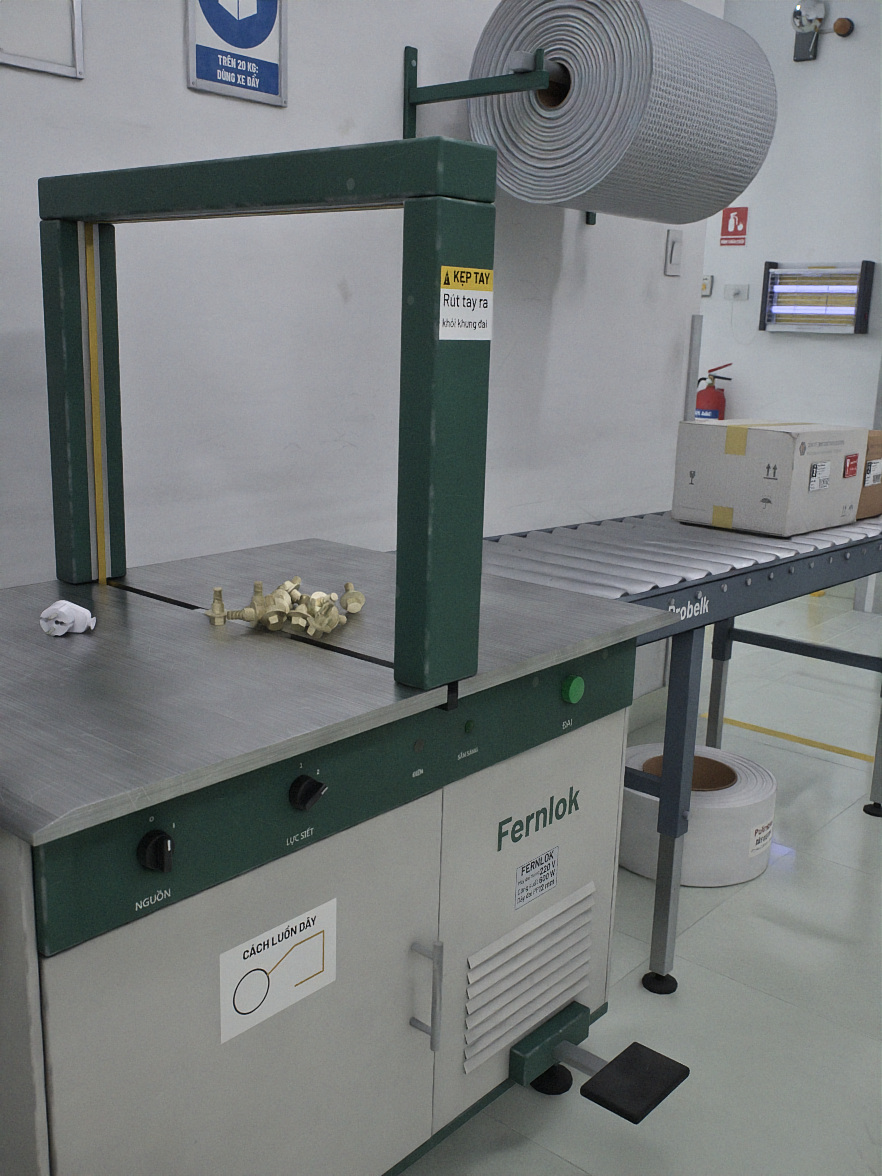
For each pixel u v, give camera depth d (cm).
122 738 105.9
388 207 121.0
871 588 489.5
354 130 217.4
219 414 205.0
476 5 236.6
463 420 118.5
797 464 237.0
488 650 137.8
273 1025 120.8
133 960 105.0
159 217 144.9
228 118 195.6
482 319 117.9
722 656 306.3
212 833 108.6
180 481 201.1
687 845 243.3
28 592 159.3
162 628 143.2
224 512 209.7
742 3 506.8
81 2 172.2
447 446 117.3
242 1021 117.1
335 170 118.4
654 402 317.3
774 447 237.9
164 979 108.2
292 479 220.9
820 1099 179.0
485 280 117.2
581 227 277.5
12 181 169.0
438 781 133.9
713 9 305.3
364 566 182.4
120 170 142.2
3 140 166.9
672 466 331.0
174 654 132.4
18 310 173.1
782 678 395.0
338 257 219.9
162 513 199.4
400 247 232.1
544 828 155.7
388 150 113.4
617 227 289.1
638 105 203.1
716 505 247.9
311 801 114.5
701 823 241.8
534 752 150.5
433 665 121.7
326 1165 131.8
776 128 505.5
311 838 119.1
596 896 170.0
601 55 206.5
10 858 95.7
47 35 168.8
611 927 175.3
